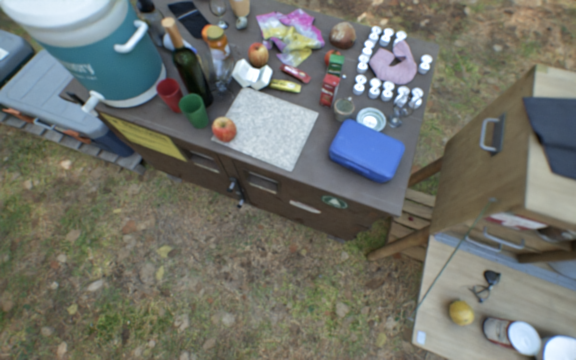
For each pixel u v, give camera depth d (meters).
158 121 0.930
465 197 0.805
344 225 1.215
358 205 0.927
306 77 0.990
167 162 1.364
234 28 1.096
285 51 1.033
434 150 1.866
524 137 0.649
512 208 0.604
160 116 0.938
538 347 0.730
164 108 0.950
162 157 1.311
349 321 1.471
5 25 2.244
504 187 0.653
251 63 1.004
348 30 1.015
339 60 0.883
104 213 1.679
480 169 0.779
